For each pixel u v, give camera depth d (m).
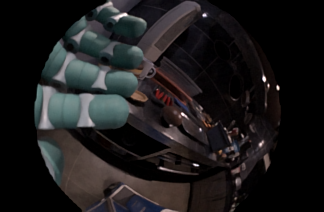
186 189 0.825
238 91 0.438
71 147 0.360
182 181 0.932
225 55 0.303
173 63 0.539
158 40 0.290
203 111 0.745
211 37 0.277
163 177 0.844
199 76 0.555
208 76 0.529
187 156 0.298
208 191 0.535
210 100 0.666
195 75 0.560
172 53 0.483
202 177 0.863
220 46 0.272
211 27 0.193
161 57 0.523
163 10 0.171
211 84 0.565
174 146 0.236
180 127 0.281
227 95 0.569
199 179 0.876
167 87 0.464
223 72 0.450
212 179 0.676
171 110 0.209
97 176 0.399
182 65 0.534
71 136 0.421
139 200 0.285
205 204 0.329
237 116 0.667
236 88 0.431
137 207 0.202
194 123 0.408
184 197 0.674
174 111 0.207
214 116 0.771
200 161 0.337
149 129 0.200
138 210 0.168
